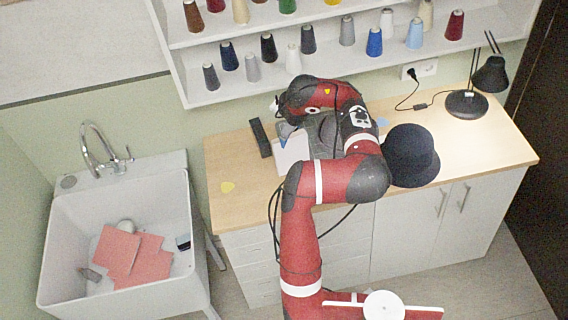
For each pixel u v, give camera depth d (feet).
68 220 6.389
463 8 5.516
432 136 5.401
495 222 6.725
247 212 5.521
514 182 5.966
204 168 6.903
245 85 5.143
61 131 5.858
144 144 6.300
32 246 5.724
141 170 6.303
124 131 6.055
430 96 6.394
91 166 5.249
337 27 5.392
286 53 4.971
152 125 6.066
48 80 5.259
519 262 7.808
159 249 6.593
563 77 5.939
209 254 8.566
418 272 7.897
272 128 6.345
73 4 4.645
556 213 6.652
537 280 7.527
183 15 4.791
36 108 5.520
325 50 5.374
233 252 5.995
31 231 5.776
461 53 6.108
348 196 3.377
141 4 4.778
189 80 5.306
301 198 3.396
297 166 3.423
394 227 6.281
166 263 6.370
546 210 6.892
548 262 7.101
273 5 4.722
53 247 5.838
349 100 4.225
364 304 3.102
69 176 6.349
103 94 5.546
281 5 4.470
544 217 6.980
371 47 5.052
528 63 6.425
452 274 7.808
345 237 6.240
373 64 5.126
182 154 6.404
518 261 7.821
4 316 4.879
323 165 3.407
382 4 4.590
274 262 6.405
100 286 6.395
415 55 5.143
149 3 4.088
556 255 6.850
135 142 6.240
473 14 5.492
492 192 6.055
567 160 6.175
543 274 7.309
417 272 7.899
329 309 3.313
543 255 7.206
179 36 4.562
